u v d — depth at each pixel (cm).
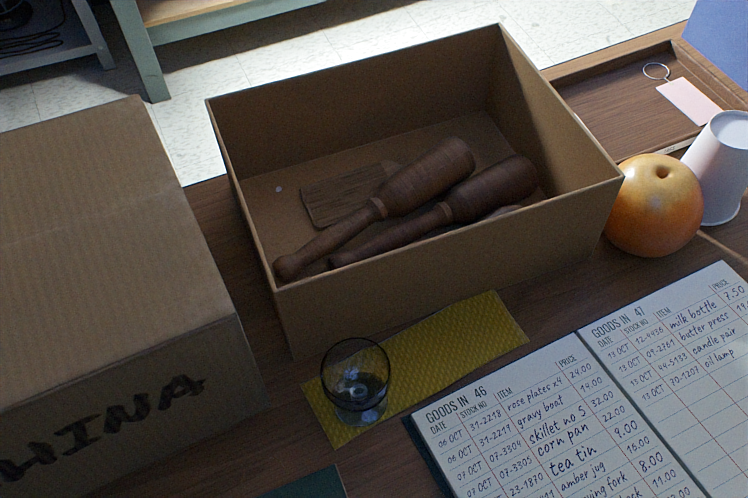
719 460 62.2
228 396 61.3
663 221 70.5
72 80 213.4
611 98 92.1
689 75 94.4
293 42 224.0
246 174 83.9
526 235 67.6
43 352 50.2
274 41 224.4
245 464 63.9
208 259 54.7
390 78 80.5
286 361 70.1
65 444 54.7
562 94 92.7
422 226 76.0
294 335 65.7
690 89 92.6
